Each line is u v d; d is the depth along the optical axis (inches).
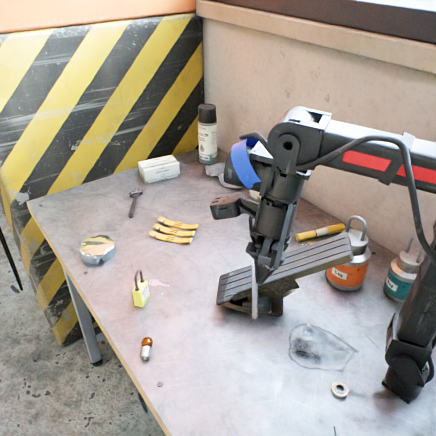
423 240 20.19
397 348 25.62
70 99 50.19
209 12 52.22
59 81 48.44
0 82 44.81
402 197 39.90
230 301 34.74
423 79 34.29
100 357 65.51
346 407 27.65
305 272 30.70
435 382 29.19
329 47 39.25
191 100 60.87
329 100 43.11
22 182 51.45
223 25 52.98
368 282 37.54
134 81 54.07
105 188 51.31
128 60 52.25
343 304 35.32
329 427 26.53
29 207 48.07
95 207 47.76
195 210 47.26
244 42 50.82
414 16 32.60
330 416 27.13
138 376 29.56
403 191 39.58
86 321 60.03
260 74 50.44
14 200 51.92
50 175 53.22
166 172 52.63
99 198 49.38
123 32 50.22
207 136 54.41
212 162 56.85
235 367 30.18
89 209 47.41
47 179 53.23
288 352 31.27
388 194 41.12
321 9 39.43
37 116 48.80
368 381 29.25
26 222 54.28
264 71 49.68
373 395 28.37
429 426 26.59
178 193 50.34
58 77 48.16
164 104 58.43
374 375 29.65
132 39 51.30
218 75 57.59
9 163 49.42
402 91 36.17
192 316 34.20
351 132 20.30
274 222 23.58
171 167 52.57
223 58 55.34
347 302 35.51
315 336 32.51
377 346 31.73
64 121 51.01
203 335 32.58
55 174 53.57
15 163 49.84
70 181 55.31
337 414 27.24
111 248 39.94
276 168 21.68
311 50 42.79
